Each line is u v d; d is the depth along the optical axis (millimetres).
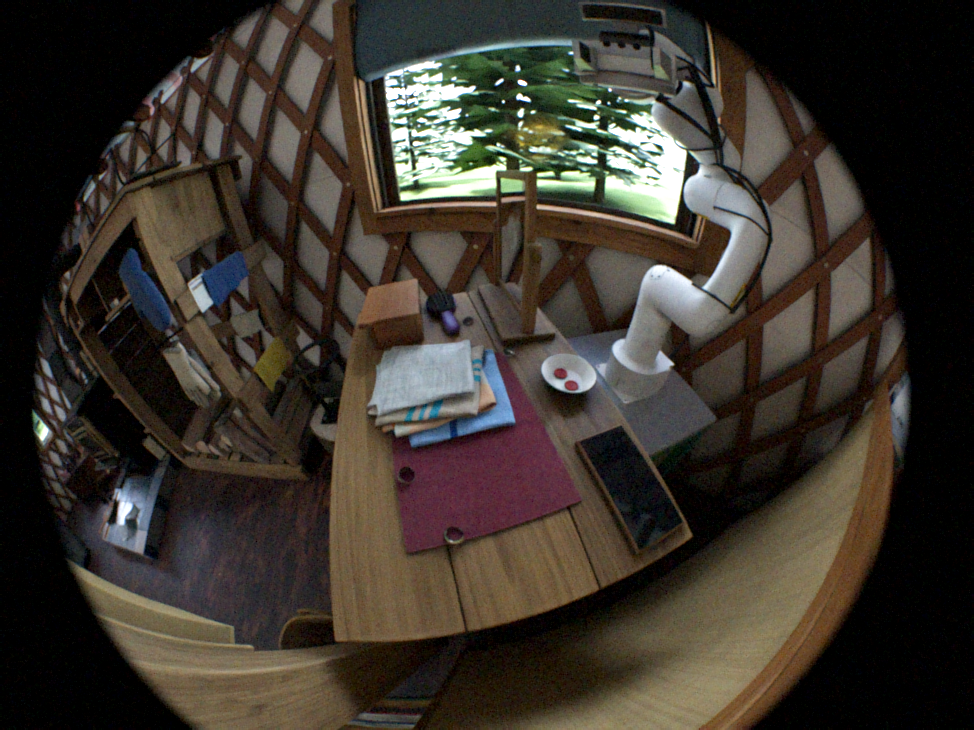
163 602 509
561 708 166
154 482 934
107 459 654
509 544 240
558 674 285
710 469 902
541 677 294
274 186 729
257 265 836
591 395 370
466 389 350
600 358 632
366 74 367
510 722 160
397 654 326
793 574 124
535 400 370
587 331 868
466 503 271
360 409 376
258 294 884
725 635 137
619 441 300
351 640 169
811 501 245
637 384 504
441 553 237
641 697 122
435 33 256
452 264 887
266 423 922
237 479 1156
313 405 1391
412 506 270
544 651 459
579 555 224
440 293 573
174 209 370
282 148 605
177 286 455
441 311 521
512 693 254
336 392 994
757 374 555
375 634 177
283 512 1046
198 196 451
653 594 563
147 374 866
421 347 464
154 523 774
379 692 208
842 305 231
